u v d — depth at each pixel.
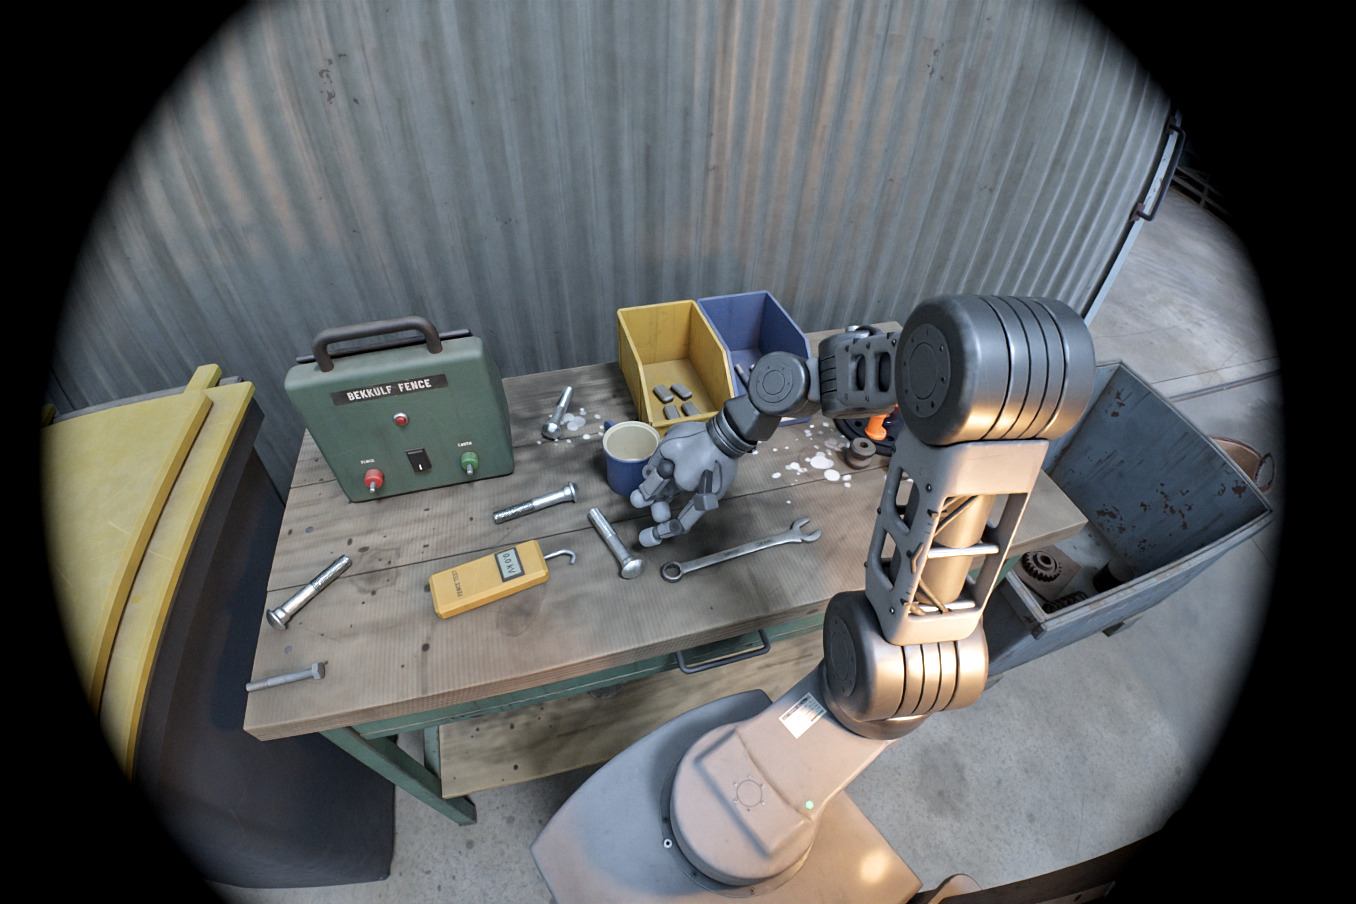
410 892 1.114
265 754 0.723
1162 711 1.386
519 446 0.910
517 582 0.703
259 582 0.799
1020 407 0.298
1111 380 1.629
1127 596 1.010
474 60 0.869
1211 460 1.341
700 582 0.733
